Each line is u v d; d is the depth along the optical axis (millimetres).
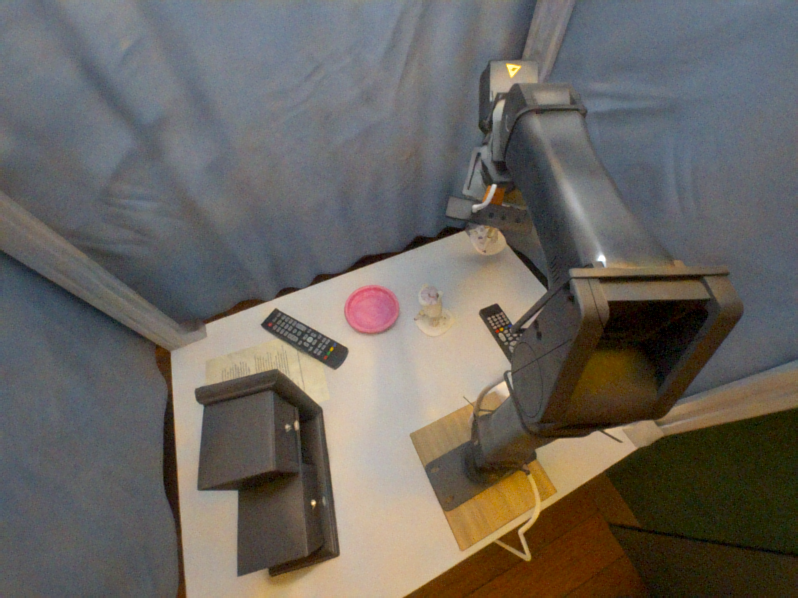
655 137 426
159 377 607
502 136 323
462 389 604
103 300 493
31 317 397
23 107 322
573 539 1055
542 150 234
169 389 1097
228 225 535
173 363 639
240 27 355
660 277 162
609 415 196
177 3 311
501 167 357
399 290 734
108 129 374
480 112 371
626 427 548
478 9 449
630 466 872
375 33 416
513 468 432
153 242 505
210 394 377
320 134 487
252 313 704
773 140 318
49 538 315
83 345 457
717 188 376
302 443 536
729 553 663
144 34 326
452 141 611
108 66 323
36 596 282
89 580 333
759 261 379
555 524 1079
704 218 402
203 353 651
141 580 392
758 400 382
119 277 539
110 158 396
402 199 669
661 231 453
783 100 299
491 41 490
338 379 618
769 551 586
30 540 299
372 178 604
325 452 535
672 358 191
